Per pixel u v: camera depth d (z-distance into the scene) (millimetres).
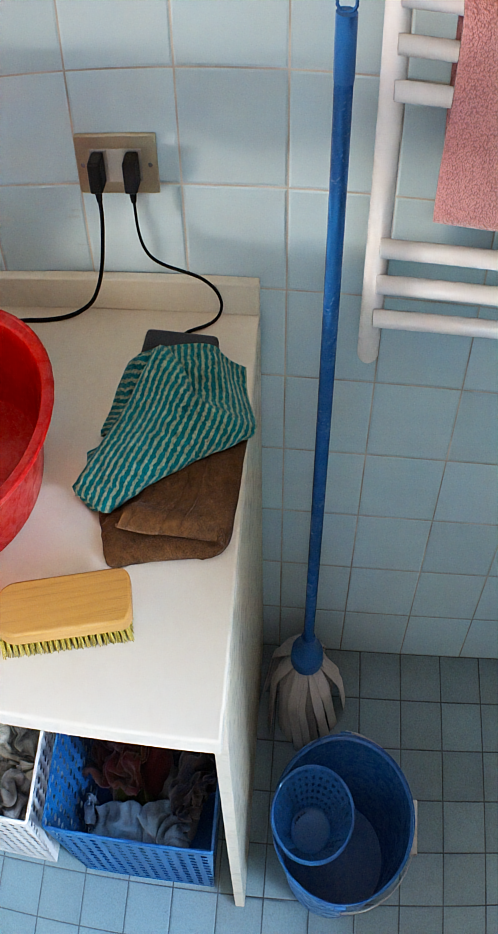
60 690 867
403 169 989
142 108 962
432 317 1043
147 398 989
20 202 1074
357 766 1542
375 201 941
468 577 1603
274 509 1506
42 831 1463
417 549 1552
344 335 1196
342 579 1647
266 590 1703
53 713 852
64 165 1028
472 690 1787
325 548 1577
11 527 944
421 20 844
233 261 1121
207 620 911
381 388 1264
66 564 951
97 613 862
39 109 969
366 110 937
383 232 967
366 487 1436
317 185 1021
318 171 1006
